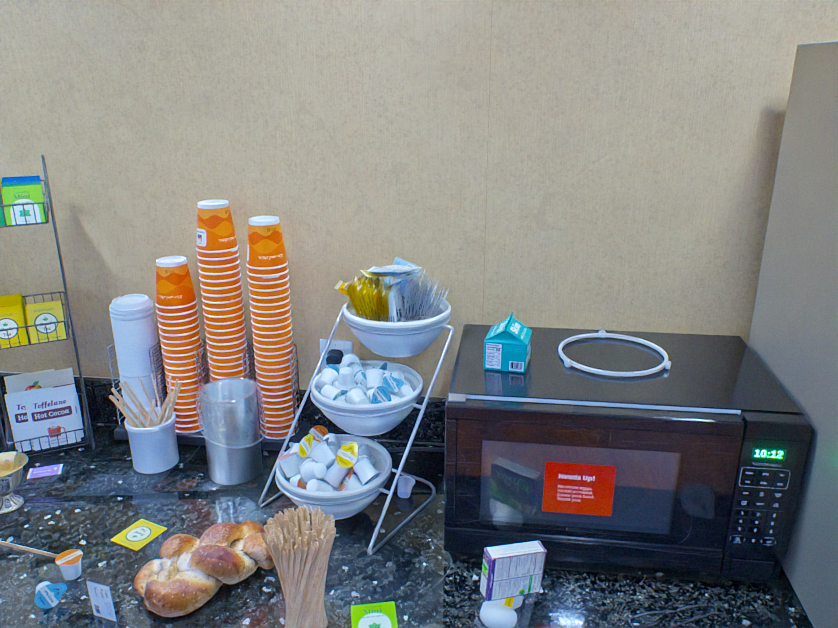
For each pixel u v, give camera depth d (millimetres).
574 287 1393
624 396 1081
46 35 1367
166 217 1458
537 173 1331
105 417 1617
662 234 1337
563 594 1085
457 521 1132
